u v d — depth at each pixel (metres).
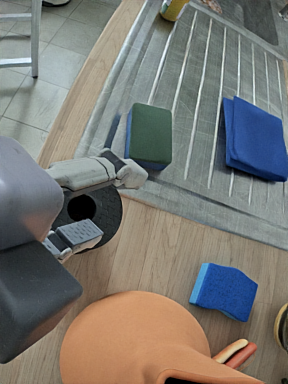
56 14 1.520
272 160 0.474
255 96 0.545
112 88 0.414
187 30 0.539
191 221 0.399
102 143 0.382
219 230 0.412
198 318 0.360
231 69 0.548
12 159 0.065
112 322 0.210
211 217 0.409
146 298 0.242
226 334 0.367
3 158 0.062
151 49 0.480
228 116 0.470
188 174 0.426
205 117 0.474
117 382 0.163
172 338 0.195
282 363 0.386
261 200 0.467
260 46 0.635
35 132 1.263
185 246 0.385
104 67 0.425
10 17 1.242
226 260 0.402
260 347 0.380
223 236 0.412
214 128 0.474
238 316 0.353
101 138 0.384
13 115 1.244
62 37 1.480
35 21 0.963
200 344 0.210
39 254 0.067
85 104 0.393
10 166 0.061
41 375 0.268
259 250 0.430
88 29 1.567
